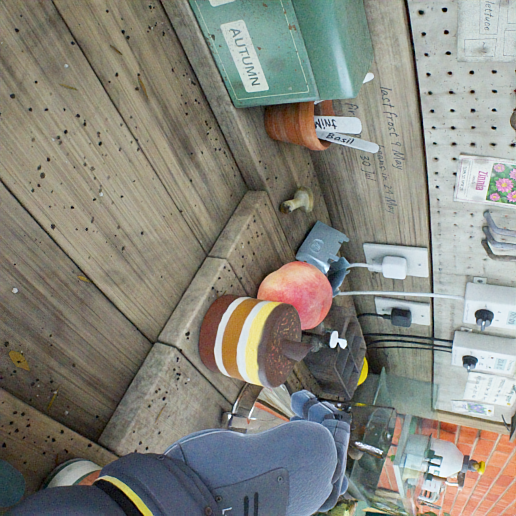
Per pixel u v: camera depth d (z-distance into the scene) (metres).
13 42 0.242
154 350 0.382
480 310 0.653
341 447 0.213
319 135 0.475
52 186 0.284
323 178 0.625
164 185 0.387
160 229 0.387
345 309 0.665
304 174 0.582
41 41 0.259
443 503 2.367
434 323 0.813
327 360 0.619
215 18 0.344
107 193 0.329
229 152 0.472
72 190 0.299
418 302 0.760
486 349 0.745
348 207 0.650
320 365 0.629
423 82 0.449
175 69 0.380
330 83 0.351
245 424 0.446
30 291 0.276
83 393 0.323
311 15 0.308
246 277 0.472
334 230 0.611
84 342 0.321
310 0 0.298
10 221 0.258
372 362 1.042
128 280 0.358
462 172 0.517
